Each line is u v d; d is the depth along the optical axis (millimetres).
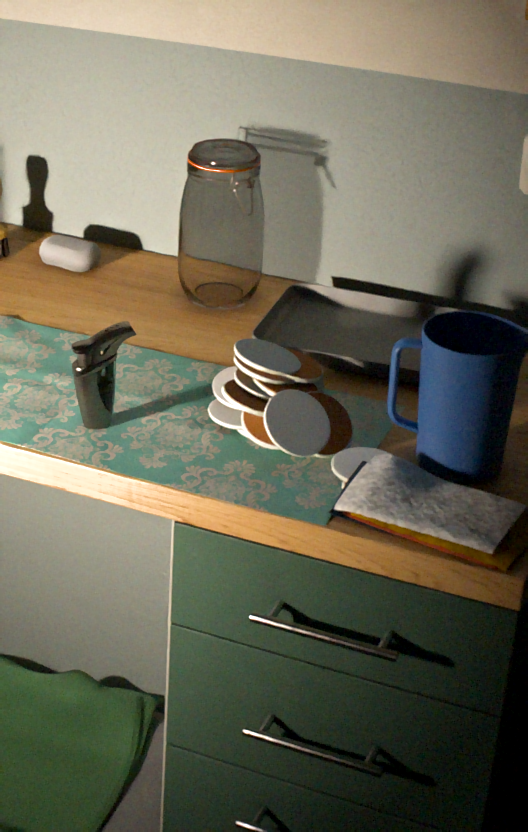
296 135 2280
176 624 1942
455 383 1804
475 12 2086
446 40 2120
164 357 2154
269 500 1837
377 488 1809
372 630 1806
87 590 2796
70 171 2484
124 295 2328
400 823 1893
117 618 2789
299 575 1825
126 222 2471
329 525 1791
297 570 1823
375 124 2216
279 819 1981
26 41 2431
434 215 2226
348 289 2335
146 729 2668
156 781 2586
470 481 1857
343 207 2288
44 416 2017
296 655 1870
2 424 2002
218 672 1936
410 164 2214
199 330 2225
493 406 1812
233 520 1839
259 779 1971
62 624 2855
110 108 2407
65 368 2129
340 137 2249
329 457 1913
